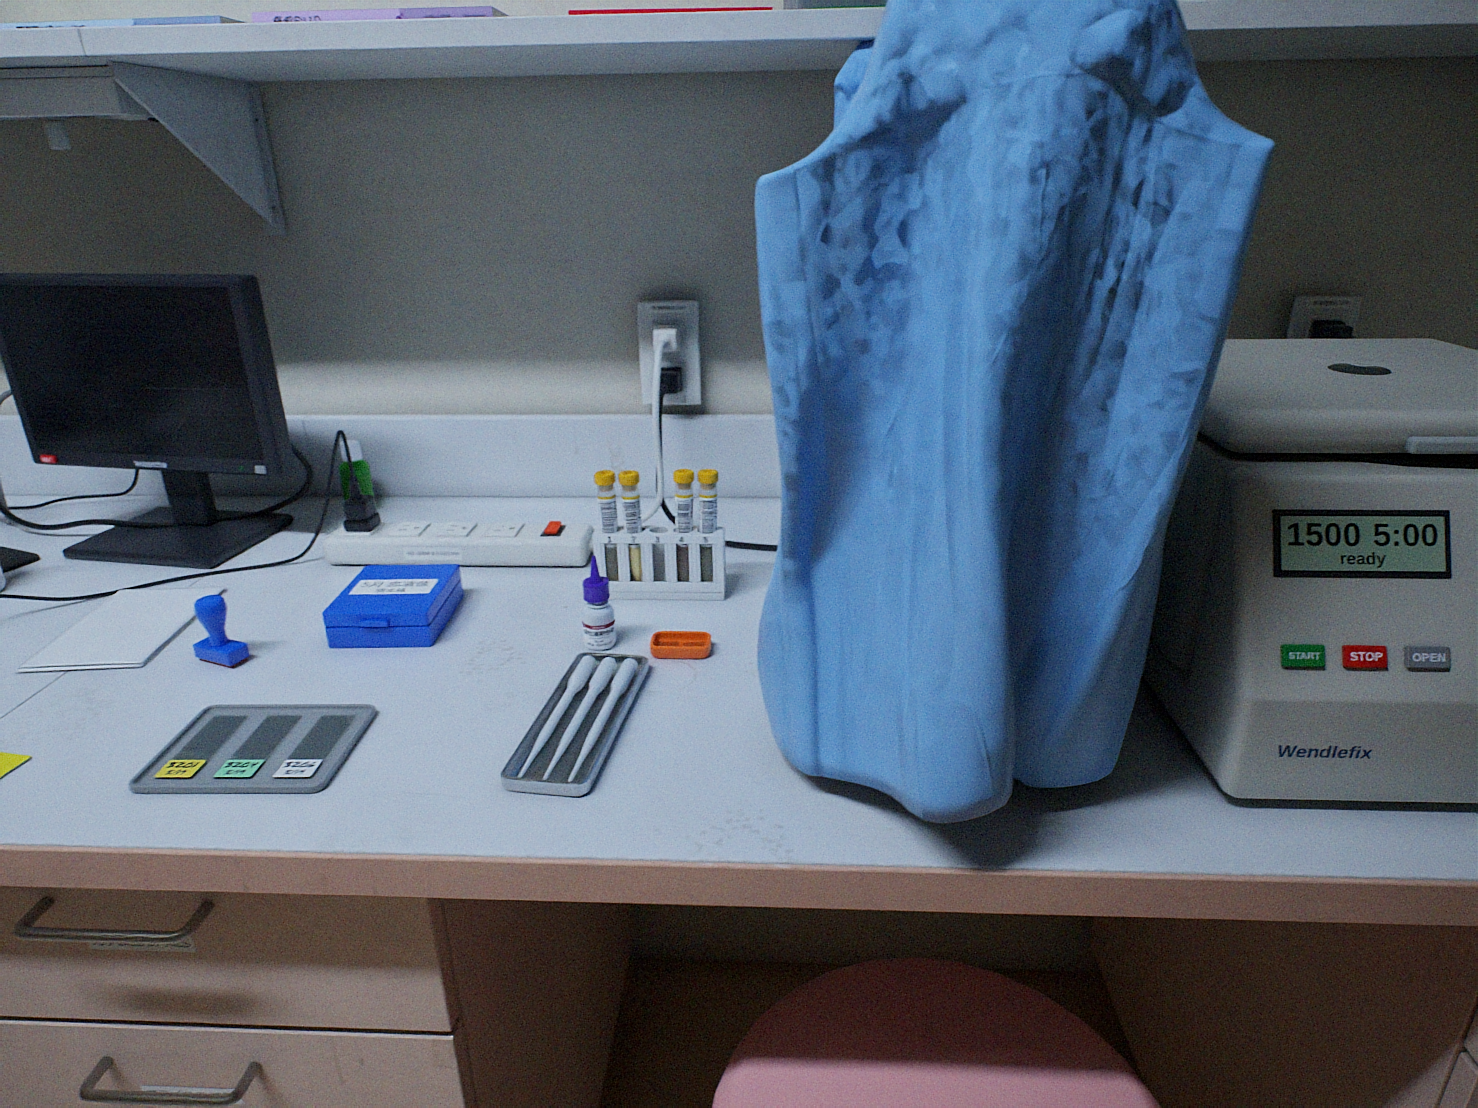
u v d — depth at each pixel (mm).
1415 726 544
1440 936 638
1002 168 397
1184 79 398
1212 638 581
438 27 750
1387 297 1030
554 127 1009
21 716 694
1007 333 412
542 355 1104
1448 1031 630
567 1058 975
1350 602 543
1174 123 395
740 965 1443
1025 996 741
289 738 657
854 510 518
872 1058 689
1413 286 1024
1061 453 467
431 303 1087
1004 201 399
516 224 1049
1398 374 652
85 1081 649
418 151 1025
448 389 1126
